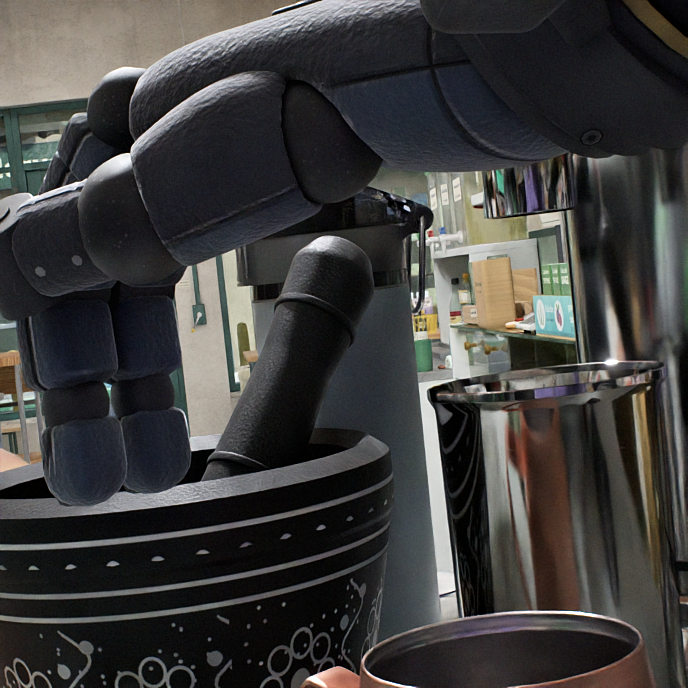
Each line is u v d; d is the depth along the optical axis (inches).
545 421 19.42
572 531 19.47
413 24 9.62
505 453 19.64
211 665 19.82
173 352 12.83
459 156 10.03
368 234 27.31
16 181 408.96
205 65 10.68
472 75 9.53
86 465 11.98
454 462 20.38
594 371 22.42
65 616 19.78
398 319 27.73
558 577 19.53
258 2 408.80
